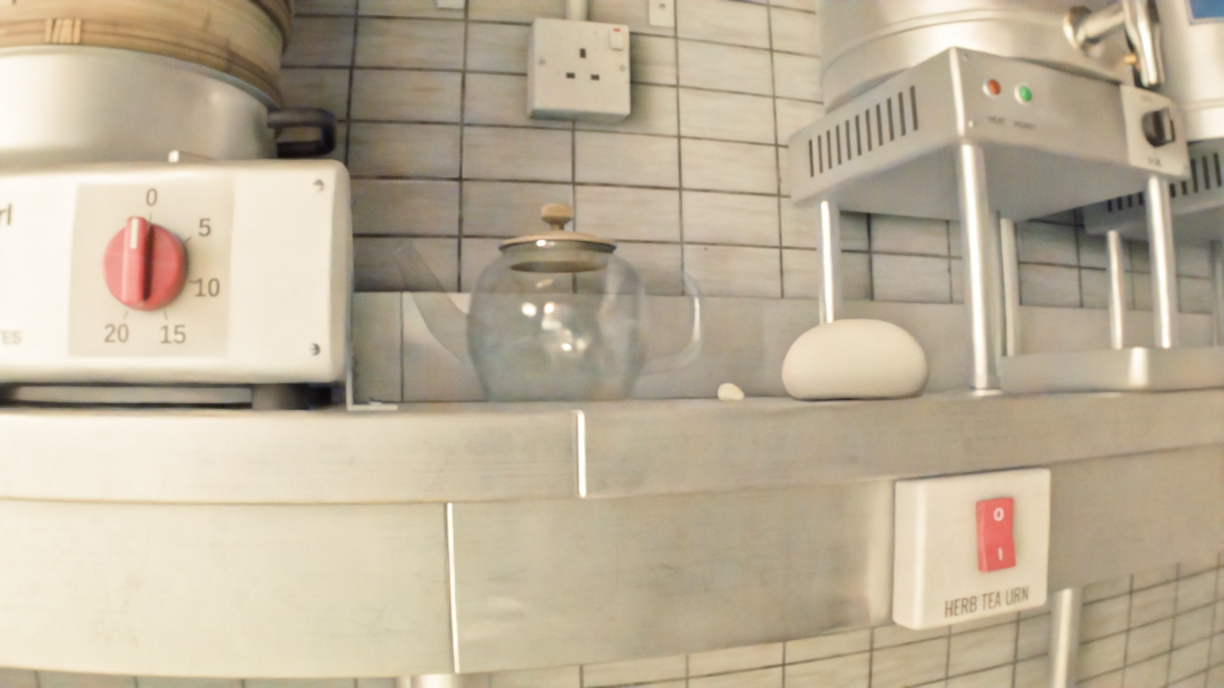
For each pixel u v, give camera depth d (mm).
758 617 395
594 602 373
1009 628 914
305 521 341
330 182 355
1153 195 645
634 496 381
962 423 408
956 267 909
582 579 372
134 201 330
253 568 334
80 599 310
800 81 866
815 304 838
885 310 861
